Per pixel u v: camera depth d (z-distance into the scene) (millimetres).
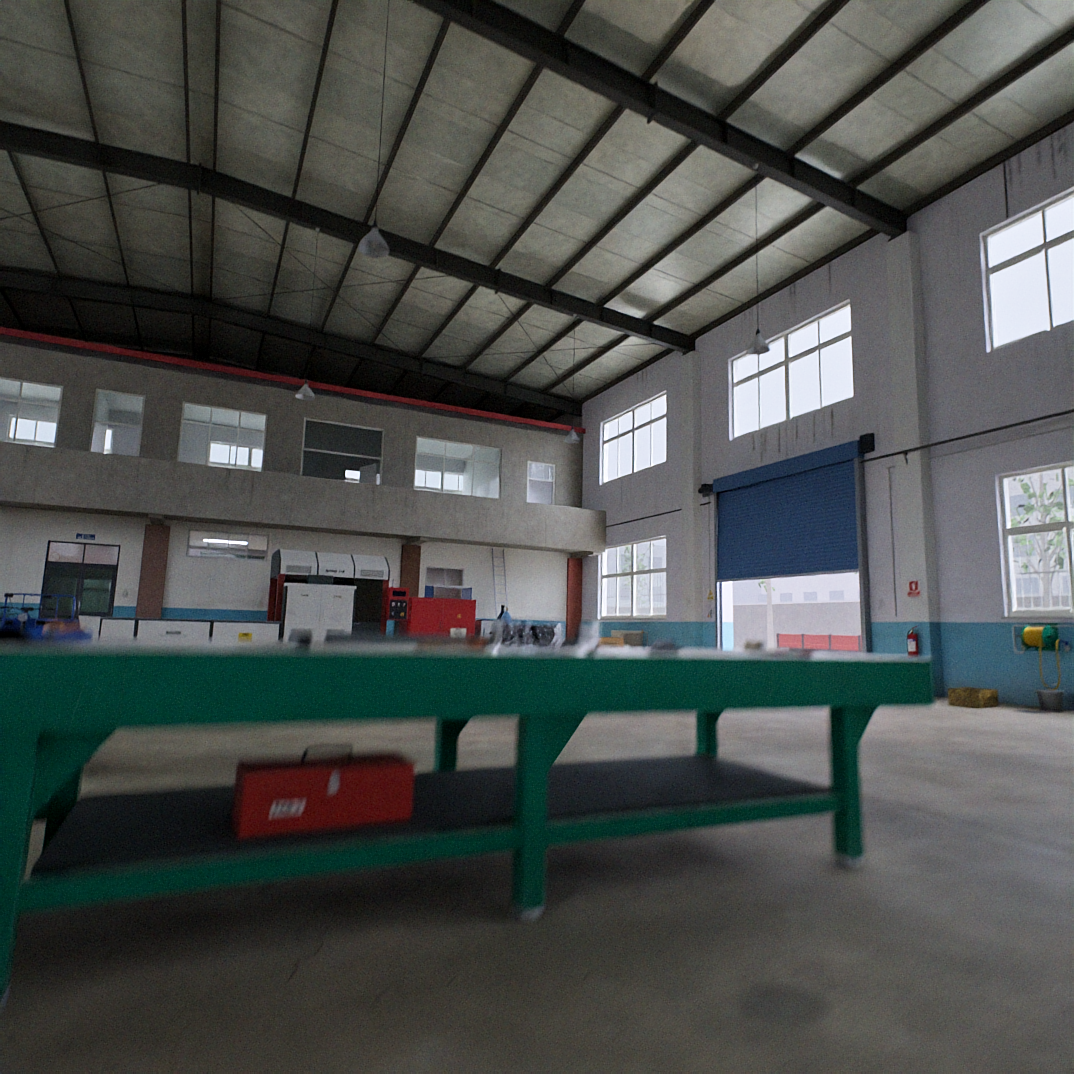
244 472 17016
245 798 1928
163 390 17859
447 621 13804
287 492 17397
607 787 2653
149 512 16030
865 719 2851
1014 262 11045
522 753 2173
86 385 17136
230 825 2030
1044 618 10081
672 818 2371
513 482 21878
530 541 20175
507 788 2588
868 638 12587
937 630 11444
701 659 2464
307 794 2003
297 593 12592
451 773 2828
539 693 2177
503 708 2119
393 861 1957
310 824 1998
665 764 3157
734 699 2506
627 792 2580
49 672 1640
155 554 17254
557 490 22534
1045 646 9889
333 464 21589
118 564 16976
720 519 16511
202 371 18314
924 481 11751
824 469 13887
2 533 16067
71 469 15475
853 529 13053
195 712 1760
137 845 1834
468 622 13993
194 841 1876
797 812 2611
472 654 2096
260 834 1936
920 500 11690
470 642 2387
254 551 22722
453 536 19165
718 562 16370
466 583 20799
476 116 11378
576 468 22945
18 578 16095
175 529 17599
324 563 13238
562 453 22780
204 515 16518
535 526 20304
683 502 17514
